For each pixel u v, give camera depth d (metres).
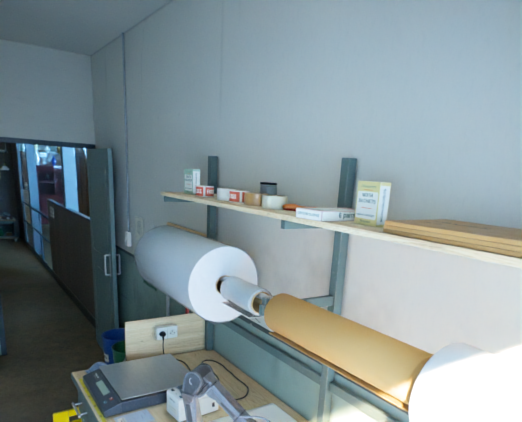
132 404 2.001
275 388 2.235
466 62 1.245
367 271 1.638
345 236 1.672
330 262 1.798
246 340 2.421
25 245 10.136
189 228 2.866
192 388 1.425
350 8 1.567
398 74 1.433
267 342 2.216
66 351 4.677
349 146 1.643
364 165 1.593
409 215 1.458
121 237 4.100
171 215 3.084
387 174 1.514
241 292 1.652
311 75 1.769
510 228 1.130
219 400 1.422
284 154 1.967
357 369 1.160
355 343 1.171
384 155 1.515
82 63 4.227
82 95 4.296
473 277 1.298
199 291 1.789
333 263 1.711
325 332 1.259
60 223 6.491
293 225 1.532
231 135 2.316
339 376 1.828
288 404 2.156
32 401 3.678
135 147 3.528
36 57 4.015
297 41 1.815
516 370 0.867
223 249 1.801
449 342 1.388
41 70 4.061
